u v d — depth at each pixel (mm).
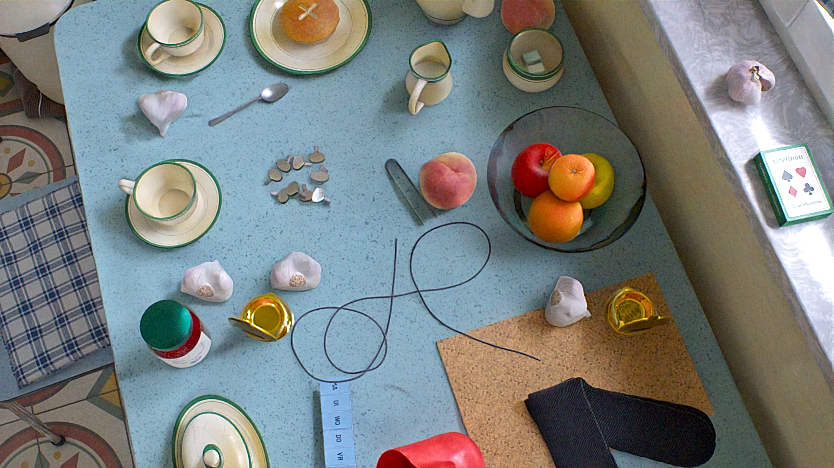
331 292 1110
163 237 1118
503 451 1035
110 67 1228
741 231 1002
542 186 1092
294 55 1234
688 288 1122
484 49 1252
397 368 1075
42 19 1716
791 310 916
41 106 1990
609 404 1053
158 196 1136
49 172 1991
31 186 1976
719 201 1035
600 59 1271
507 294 1114
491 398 1059
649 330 1095
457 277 1121
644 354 1083
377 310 1102
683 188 1123
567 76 1238
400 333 1092
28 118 2042
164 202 1136
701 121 993
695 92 988
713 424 1056
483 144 1194
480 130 1202
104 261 1118
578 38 1332
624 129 1261
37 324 1369
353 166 1177
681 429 1044
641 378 1072
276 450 1034
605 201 1123
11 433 1766
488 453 1034
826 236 923
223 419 1000
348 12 1263
